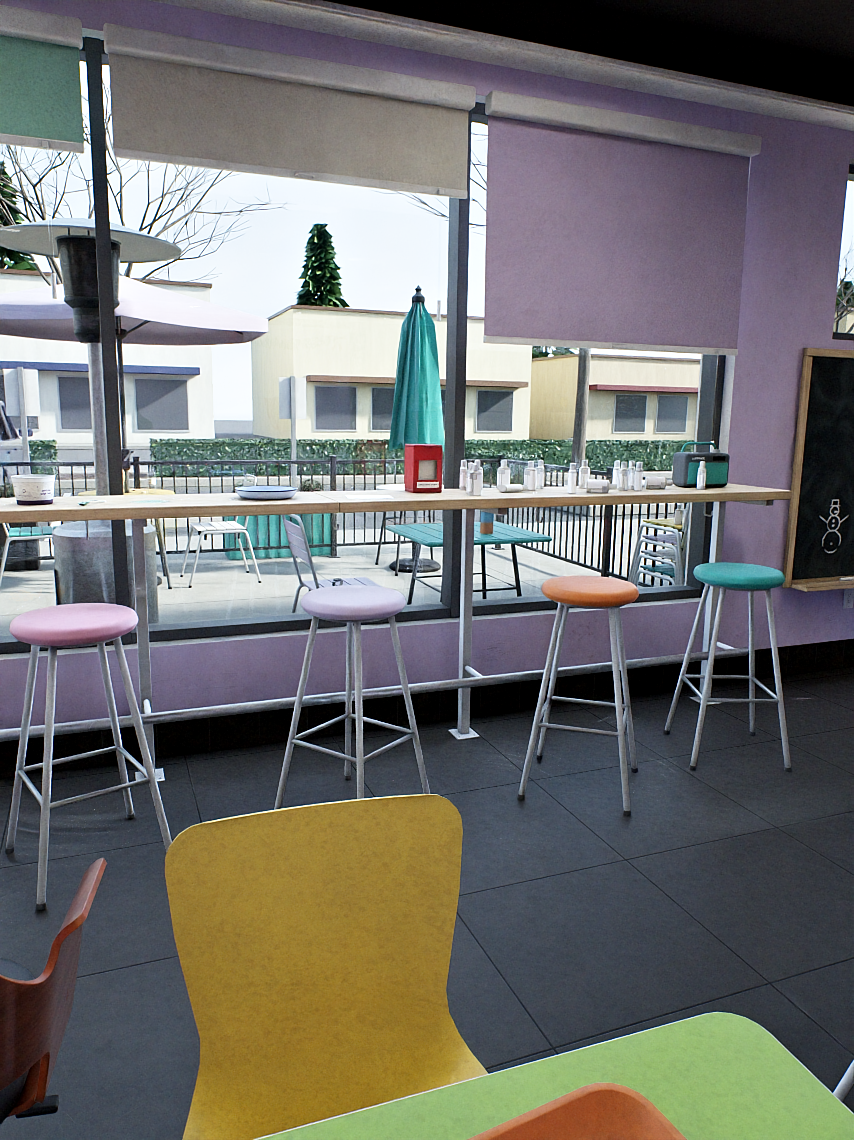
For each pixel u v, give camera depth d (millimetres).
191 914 1105
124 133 2799
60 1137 1551
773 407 4084
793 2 3159
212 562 7492
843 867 2530
